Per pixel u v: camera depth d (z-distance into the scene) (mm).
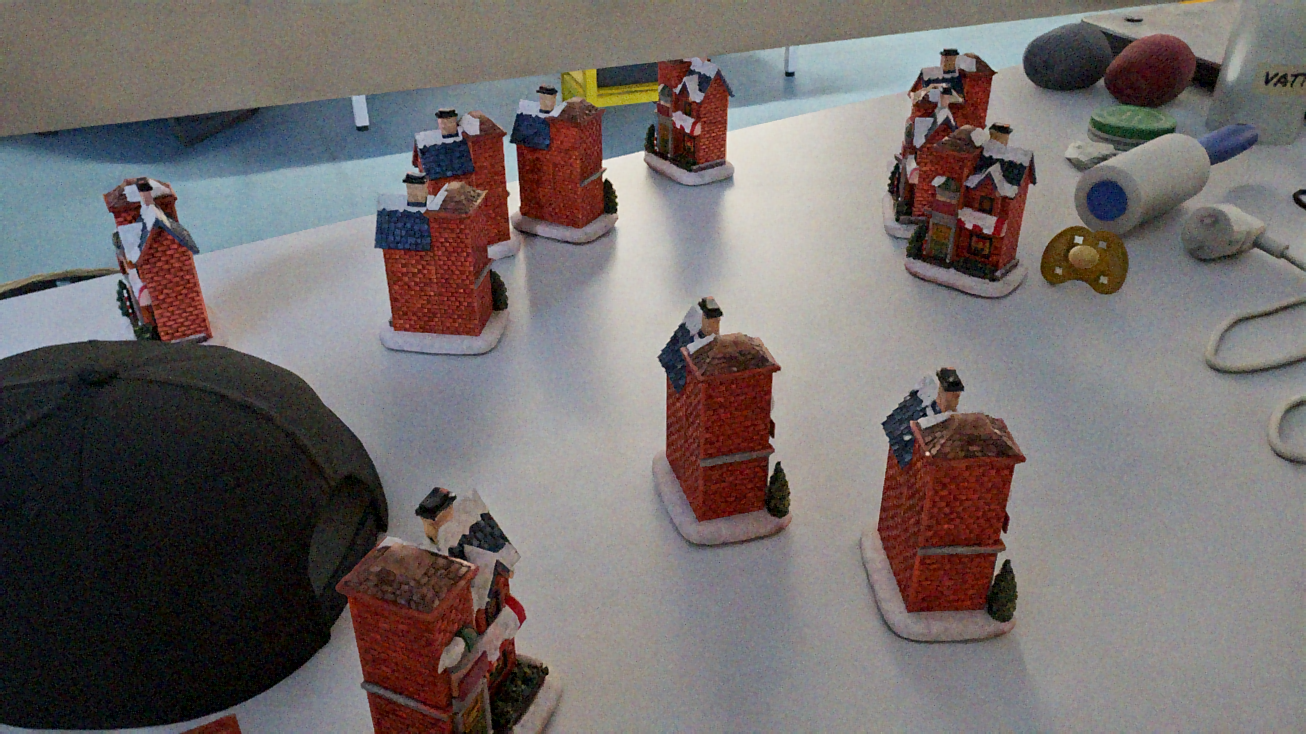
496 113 3735
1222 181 863
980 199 678
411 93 3932
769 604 453
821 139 949
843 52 4405
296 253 749
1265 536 491
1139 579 466
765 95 3909
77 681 388
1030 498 515
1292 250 752
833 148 929
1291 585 463
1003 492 405
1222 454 545
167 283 600
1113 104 1034
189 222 2935
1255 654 429
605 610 450
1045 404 585
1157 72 997
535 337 648
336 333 652
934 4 160
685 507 493
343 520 501
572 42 142
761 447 472
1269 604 453
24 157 3367
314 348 637
